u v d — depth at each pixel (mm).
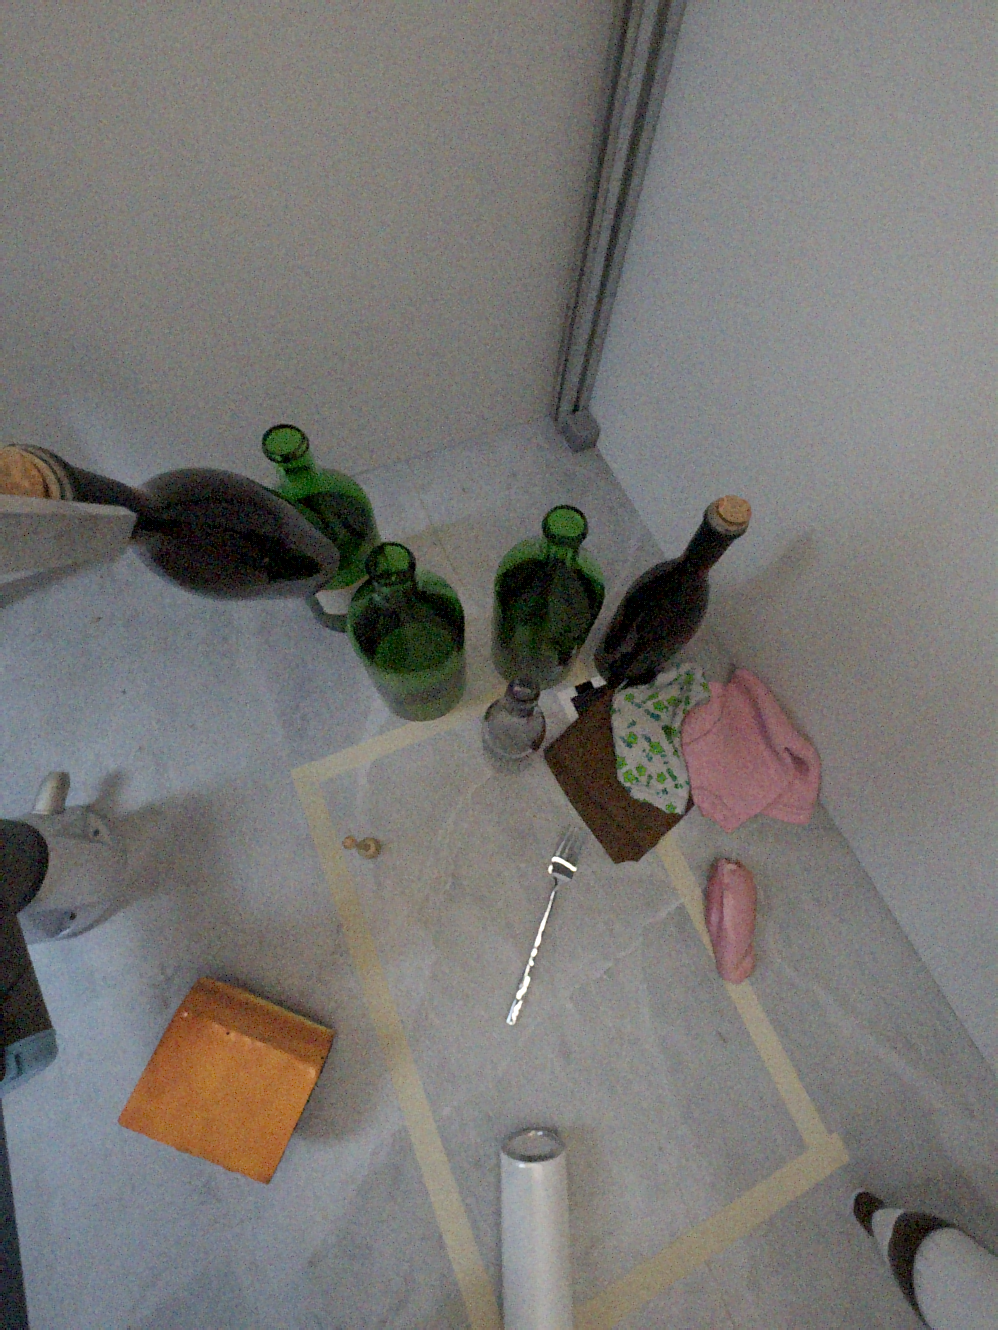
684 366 558
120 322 468
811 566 503
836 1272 472
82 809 546
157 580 667
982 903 469
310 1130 484
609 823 592
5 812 562
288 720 615
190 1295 441
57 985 511
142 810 571
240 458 641
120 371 502
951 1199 495
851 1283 470
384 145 439
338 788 592
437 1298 450
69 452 548
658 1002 537
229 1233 456
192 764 591
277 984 522
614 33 432
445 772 605
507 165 490
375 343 586
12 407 490
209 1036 429
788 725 582
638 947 554
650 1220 476
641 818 587
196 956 526
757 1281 466
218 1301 441
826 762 586
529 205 528
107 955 522
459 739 619
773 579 555
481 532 721
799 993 548
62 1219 453
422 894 559
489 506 737
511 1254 426
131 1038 500
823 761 590
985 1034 523
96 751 589
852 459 425
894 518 411
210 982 475
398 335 589
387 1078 501
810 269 399
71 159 372
